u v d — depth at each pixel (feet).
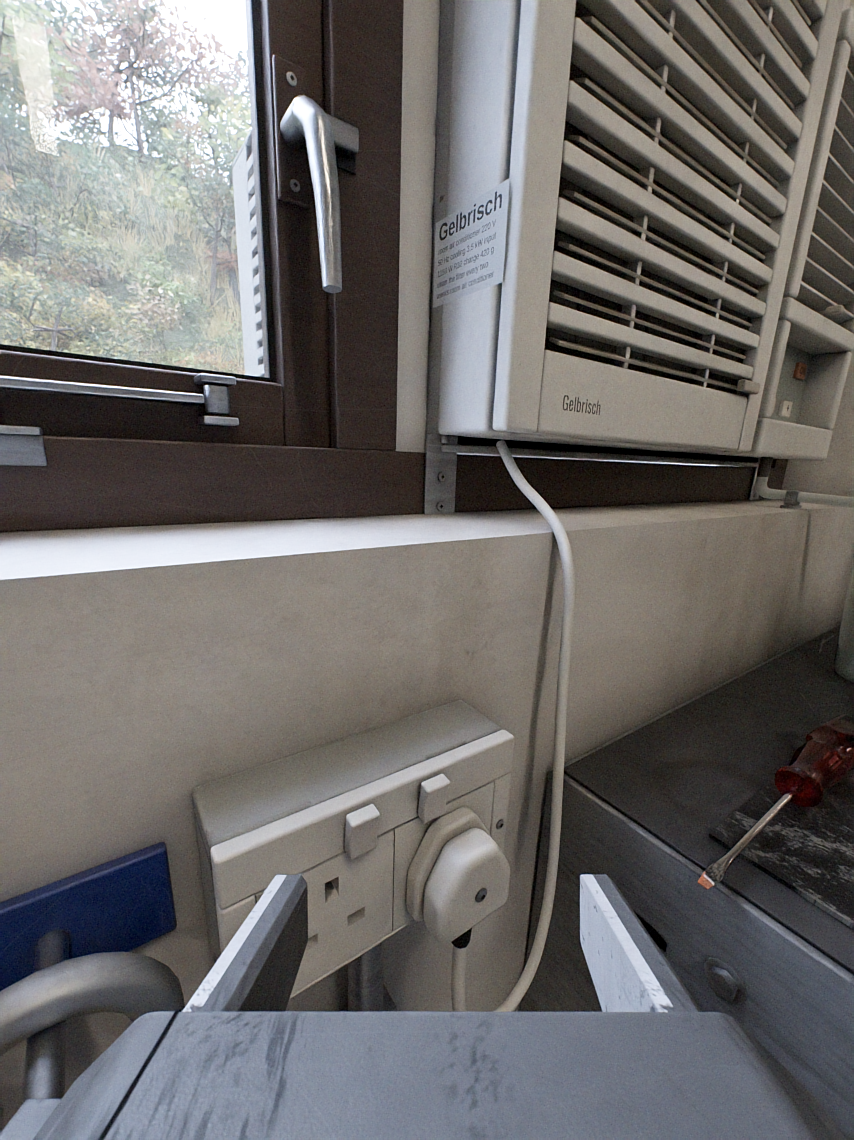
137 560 0.598
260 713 0.699
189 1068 0.212
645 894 0.980
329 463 1.006
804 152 1.343
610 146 0.966
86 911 0.604
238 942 0.344
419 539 0.829
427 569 0.815
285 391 0.962
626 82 0.921
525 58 0.801
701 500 1.969
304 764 0.721
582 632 1.129
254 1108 0.196
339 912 0.677
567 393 1.024
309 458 0.979
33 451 0.722
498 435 1.040
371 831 0.651
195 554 0.644
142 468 0.816
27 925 0.568
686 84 1.029
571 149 0.882
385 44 0.878
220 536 0.778
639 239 1.043
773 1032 0.805
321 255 0.782
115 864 0.617
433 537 0.855
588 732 1.254
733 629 1.658
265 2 0.802
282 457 0.947
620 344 1.108
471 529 0.967
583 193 1.190
